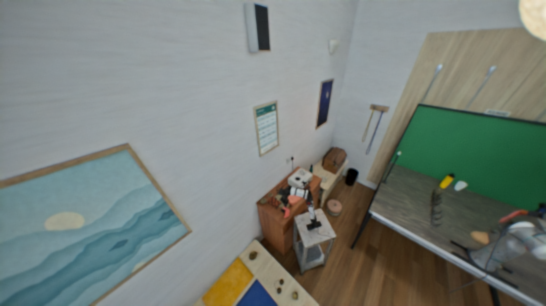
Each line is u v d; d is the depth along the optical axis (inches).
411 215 63.97
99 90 24.54
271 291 65.35
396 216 63.56
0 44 17.74
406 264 81.54
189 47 31.68
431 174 83.41
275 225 68.54
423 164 83.83
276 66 52.35
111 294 36.86
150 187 35.00
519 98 62.43
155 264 43.17
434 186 77.93
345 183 131.24
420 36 72.99
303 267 71.74
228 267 72.60
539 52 55.50
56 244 26.65
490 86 65.75
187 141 38.07
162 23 27.40
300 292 65.10
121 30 24.14
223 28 35.39
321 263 76.58
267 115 57.13
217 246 61.92
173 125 34.44
